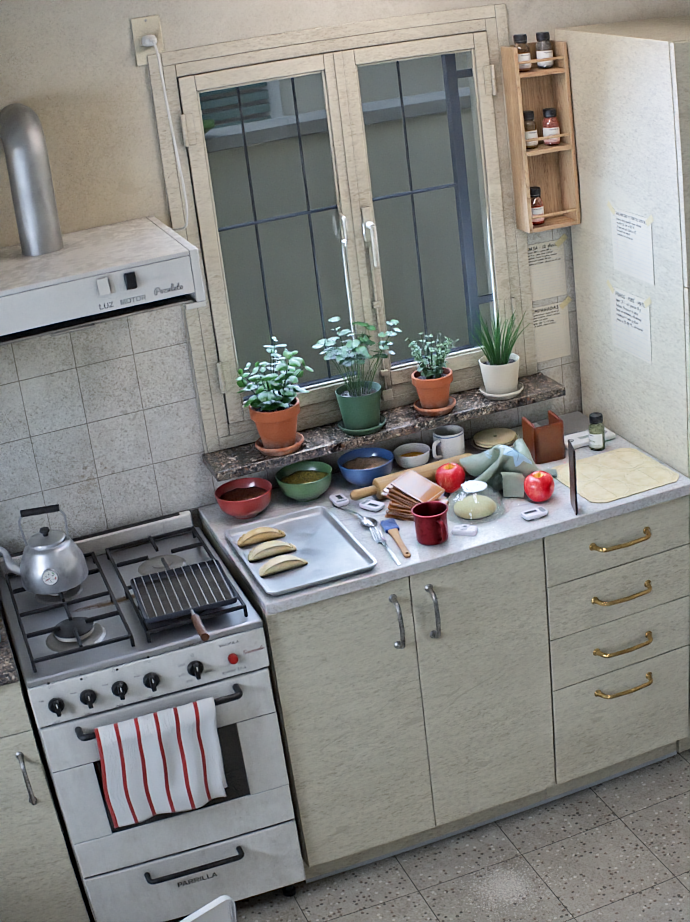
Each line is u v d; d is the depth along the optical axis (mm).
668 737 3683
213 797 3124
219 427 3540
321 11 3287
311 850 3367
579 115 3507
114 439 3458
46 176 3008
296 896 3431
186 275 2911
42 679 2927
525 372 3813
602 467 3531
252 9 3224
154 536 3477
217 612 3062
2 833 3038
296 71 3296
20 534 3447
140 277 2876
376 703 3287
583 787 3713
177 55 3186
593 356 3777
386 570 3145
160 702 3049
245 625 3064
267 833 3274
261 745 3183
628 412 3659
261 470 3469
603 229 3545
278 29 3264
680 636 3573
